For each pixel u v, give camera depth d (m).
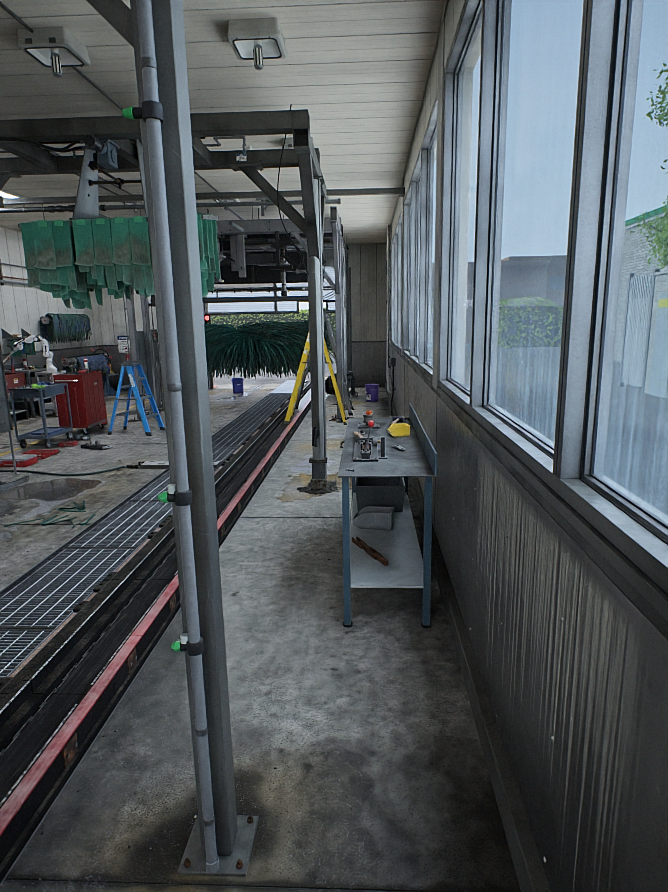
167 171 1.427
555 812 1.573
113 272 5.153
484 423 2.512
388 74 4.558
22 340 10.920
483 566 2.539
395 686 2.748
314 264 5.497
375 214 10.531
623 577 1.139
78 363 12.764
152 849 1.915
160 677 2.849
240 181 7.914
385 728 2.466
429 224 5.427
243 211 10.040
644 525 1.171
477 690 2.502
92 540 4.686
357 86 4.781
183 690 2.745
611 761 1.206
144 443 8.484
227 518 4.819
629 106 1.331
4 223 10.810
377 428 4.431
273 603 3.581
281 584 3.839
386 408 11.482
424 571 3.199
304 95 4.953
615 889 1.190
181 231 1.457
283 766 2.264
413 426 4.464
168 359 1.468
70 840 1.954
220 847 1.868
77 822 2.025
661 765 0.999
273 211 10.085
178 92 1.393
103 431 9.502
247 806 2.080
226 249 10.830
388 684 2.764
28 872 1.842
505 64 2.497
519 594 1.934
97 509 5.471
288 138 6.071
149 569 4.037
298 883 1.791
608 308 1.430
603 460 1.514
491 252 2.654
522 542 1.893
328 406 11.887
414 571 3.418
